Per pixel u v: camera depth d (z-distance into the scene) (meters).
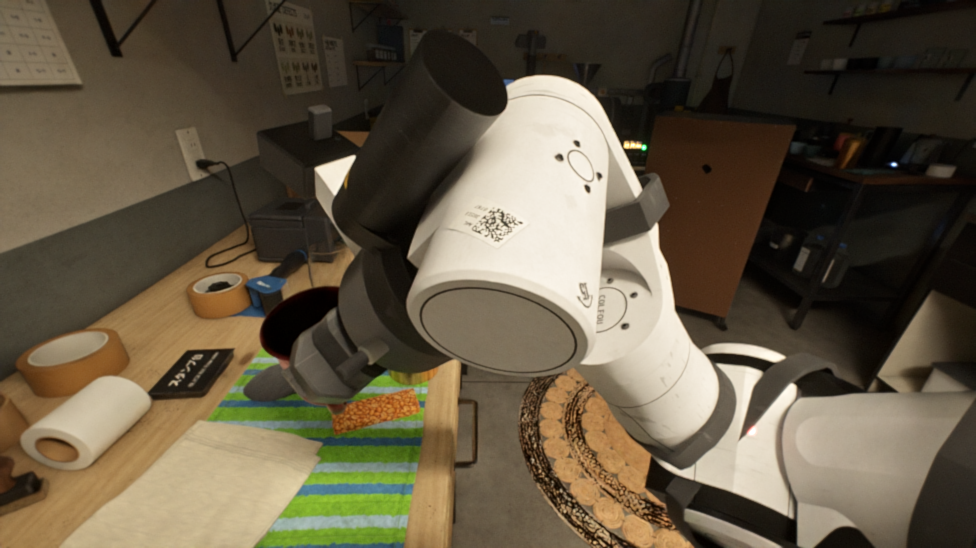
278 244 0.977
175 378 0.617
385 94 3.124
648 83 3.730
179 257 0.973
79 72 0.740
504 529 1.320
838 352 2.241
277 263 1.005
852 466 0.224
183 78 0.983
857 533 0.225
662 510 1.392
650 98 3.623
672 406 0.230
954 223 2.124
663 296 0.202
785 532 0.243
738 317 2.522
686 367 0.222
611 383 0.213
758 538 0.240
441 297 0.126
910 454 0.207
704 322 2.458
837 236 2.139
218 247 1.078
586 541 1.293
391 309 0.190
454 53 0.132
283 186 1.489
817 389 0.271
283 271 0.883
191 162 1.001
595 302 0.132
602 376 0.209
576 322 0.121
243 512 0.437
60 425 0.471
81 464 0.494
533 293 0.114
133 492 0.457
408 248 0.190
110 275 0.797
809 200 3.001
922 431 0.207
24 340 0.659
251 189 1.277
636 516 1.373
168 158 0.936
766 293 2.813
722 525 0.248
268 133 0.229
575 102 0.170
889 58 2.366
